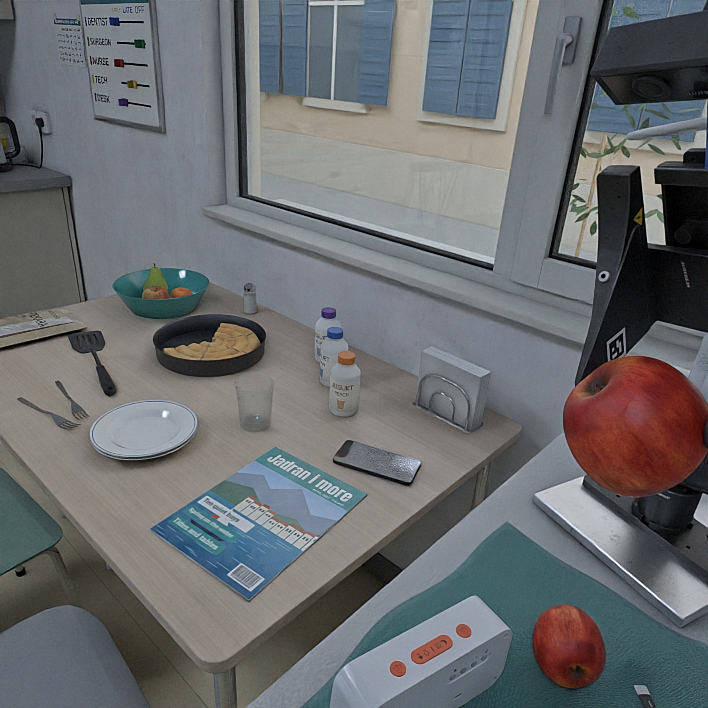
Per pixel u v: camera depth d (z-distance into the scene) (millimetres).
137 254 2229
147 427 1110
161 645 1533
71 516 910
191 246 1953
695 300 325
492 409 1306
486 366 1282
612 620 618
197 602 776
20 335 1401
